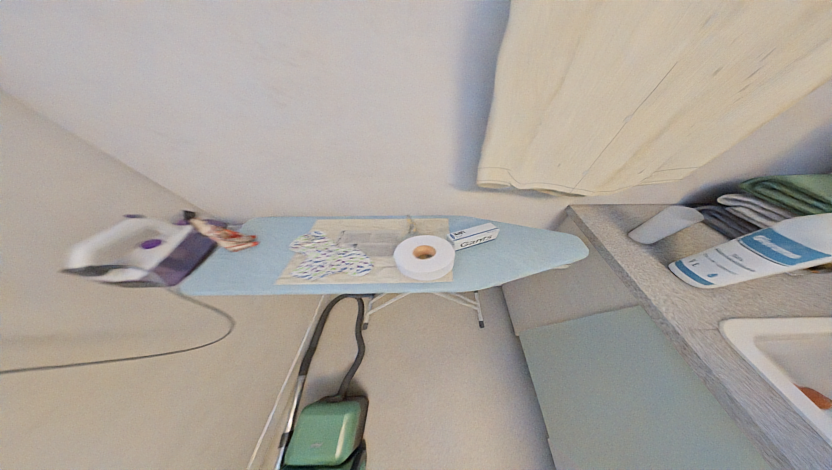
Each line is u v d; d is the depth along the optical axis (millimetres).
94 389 404
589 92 261
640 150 339
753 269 314
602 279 520
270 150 426
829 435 239
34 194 348
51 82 315
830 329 329
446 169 478
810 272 387
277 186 519
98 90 325
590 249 558
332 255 450
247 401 726
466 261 463
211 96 335
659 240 486
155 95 333
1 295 320
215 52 286
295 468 643
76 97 333
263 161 450
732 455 282
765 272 309
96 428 406
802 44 222
